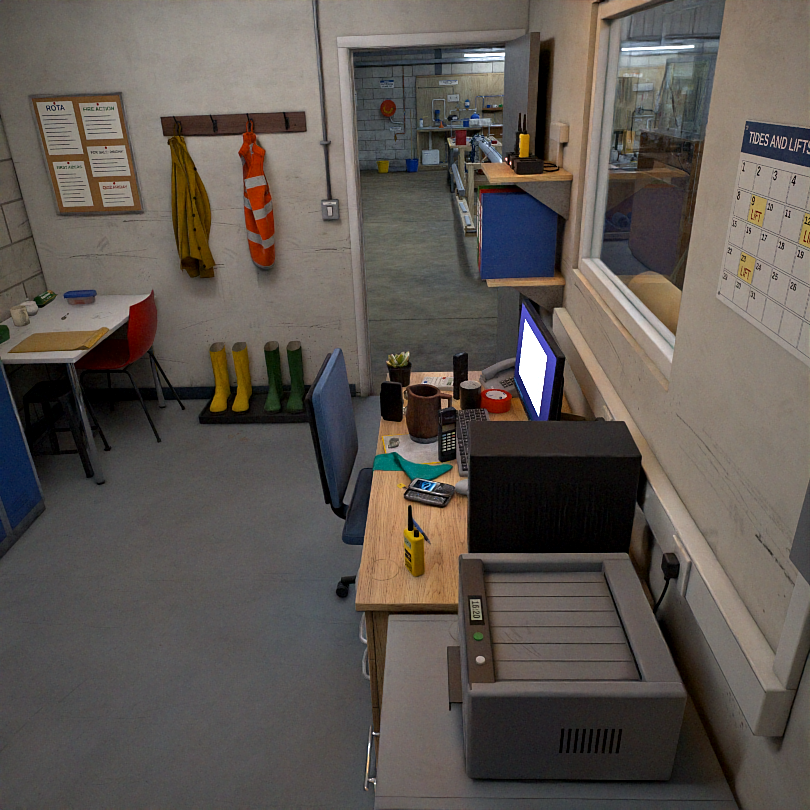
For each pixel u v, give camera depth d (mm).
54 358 3153
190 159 3716
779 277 1000
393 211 10675
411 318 5810
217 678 2328
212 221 3943
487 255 2620
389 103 15104
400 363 2688
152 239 4001
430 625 1548
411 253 8015
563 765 1171
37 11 3508
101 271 4097
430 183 13456
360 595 1618
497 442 1538
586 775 1180
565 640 1242
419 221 9834
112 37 3547
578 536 1565
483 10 3435
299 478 3497
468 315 5831
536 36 2726
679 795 1164
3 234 3741
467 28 3472
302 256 4013
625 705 1103
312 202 3876
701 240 1294
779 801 1031
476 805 1160
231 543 3017
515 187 2714
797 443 964
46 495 3433
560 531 1562
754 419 1092
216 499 3345
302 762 2028
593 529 1554
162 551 2982
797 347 954
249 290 4115
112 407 4308
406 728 1303
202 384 4401
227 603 2666
